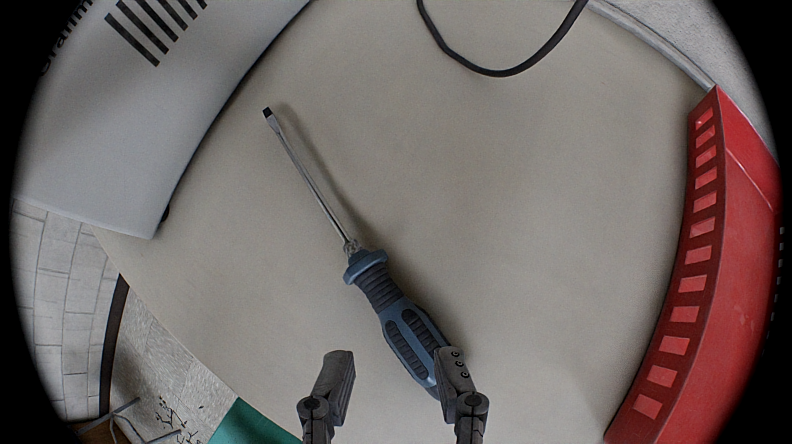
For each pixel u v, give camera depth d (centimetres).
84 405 77.9
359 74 24.7
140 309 108.9
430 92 23.6
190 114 21.5
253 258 22.4
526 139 22.0
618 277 19.1
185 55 17.8
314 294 21.3
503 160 21.8
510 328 19.4
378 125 23.4
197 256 23.0
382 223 21.8
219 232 23.2
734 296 16.0
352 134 23.5
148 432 95.6
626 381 17.2
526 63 17.8
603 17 24.0
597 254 19.6
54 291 63.6
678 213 19.2
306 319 21.0
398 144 22.9
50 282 61.1
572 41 23.5
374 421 19.0
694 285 17.4
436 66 24.1
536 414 17.8
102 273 92.6
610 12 23.3
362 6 26.8
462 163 22.1
